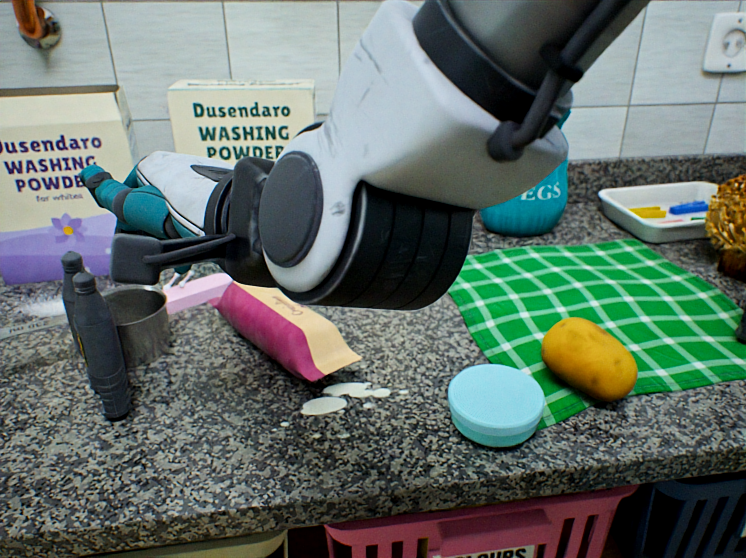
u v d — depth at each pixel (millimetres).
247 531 458
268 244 244
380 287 239
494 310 693
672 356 619
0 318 676
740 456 512
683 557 717
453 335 652
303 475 475
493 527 590
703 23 922
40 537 428
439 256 246
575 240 874
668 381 581
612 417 538
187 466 482
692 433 520
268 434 515
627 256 826
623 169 991
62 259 499
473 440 499
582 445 507
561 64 178
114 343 496
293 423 528
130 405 533
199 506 448
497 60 189
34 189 700
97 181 390
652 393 568
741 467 518
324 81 870
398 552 778
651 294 733
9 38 783
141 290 637
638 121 977
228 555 581
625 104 960
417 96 193
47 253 736
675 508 787
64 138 685
